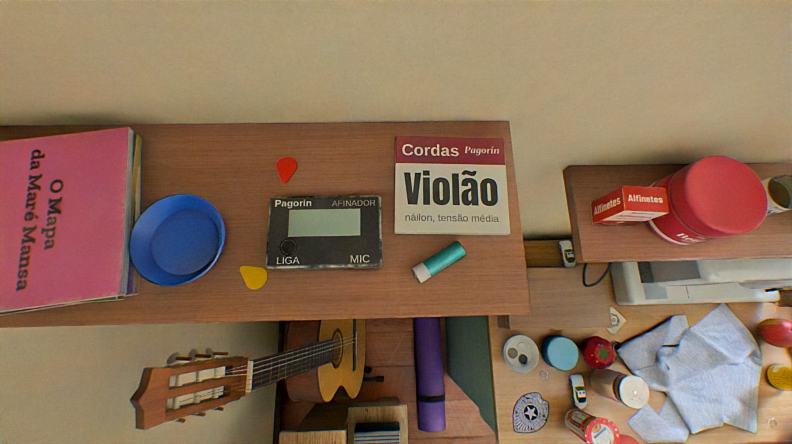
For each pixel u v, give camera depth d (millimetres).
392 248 327
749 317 892
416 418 1498
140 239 311
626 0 223
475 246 329
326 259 306
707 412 823
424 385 1434
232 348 1051
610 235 459
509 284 322
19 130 346
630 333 876
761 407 842
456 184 335
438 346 1478
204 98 313
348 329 1236
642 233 461
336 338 1376
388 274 321
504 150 346
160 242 318
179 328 784
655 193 405
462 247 314
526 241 926
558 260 916
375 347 1563
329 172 343
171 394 528
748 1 226
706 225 389
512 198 341
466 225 326
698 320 888
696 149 443
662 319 886
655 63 282
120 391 608
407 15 230
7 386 427
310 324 1007
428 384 1430
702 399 830
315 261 305
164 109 328
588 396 839
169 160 342
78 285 289
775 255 458
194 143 347
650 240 459
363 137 353
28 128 347
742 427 827
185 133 350
